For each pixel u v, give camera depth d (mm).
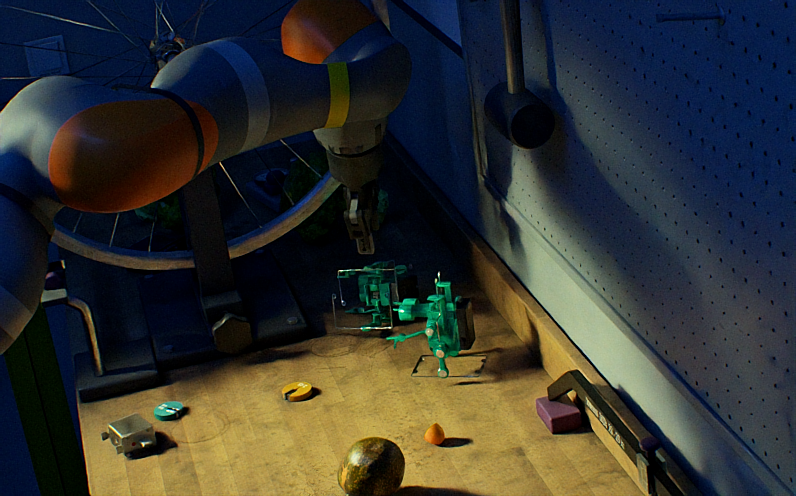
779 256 1245
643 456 1594
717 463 1531
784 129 1185
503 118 1726
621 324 1676
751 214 1283
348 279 2390
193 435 1992
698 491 1582
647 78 1451
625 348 1745
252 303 2300
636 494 1723
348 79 1848
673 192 1450
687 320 1486
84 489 3501
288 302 2285
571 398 1929
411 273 2378
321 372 2110
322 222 2489
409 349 2139
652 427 1709
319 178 2477
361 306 2291
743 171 1280
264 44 1824
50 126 1634
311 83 1829
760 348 1324
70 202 1650
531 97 1723
